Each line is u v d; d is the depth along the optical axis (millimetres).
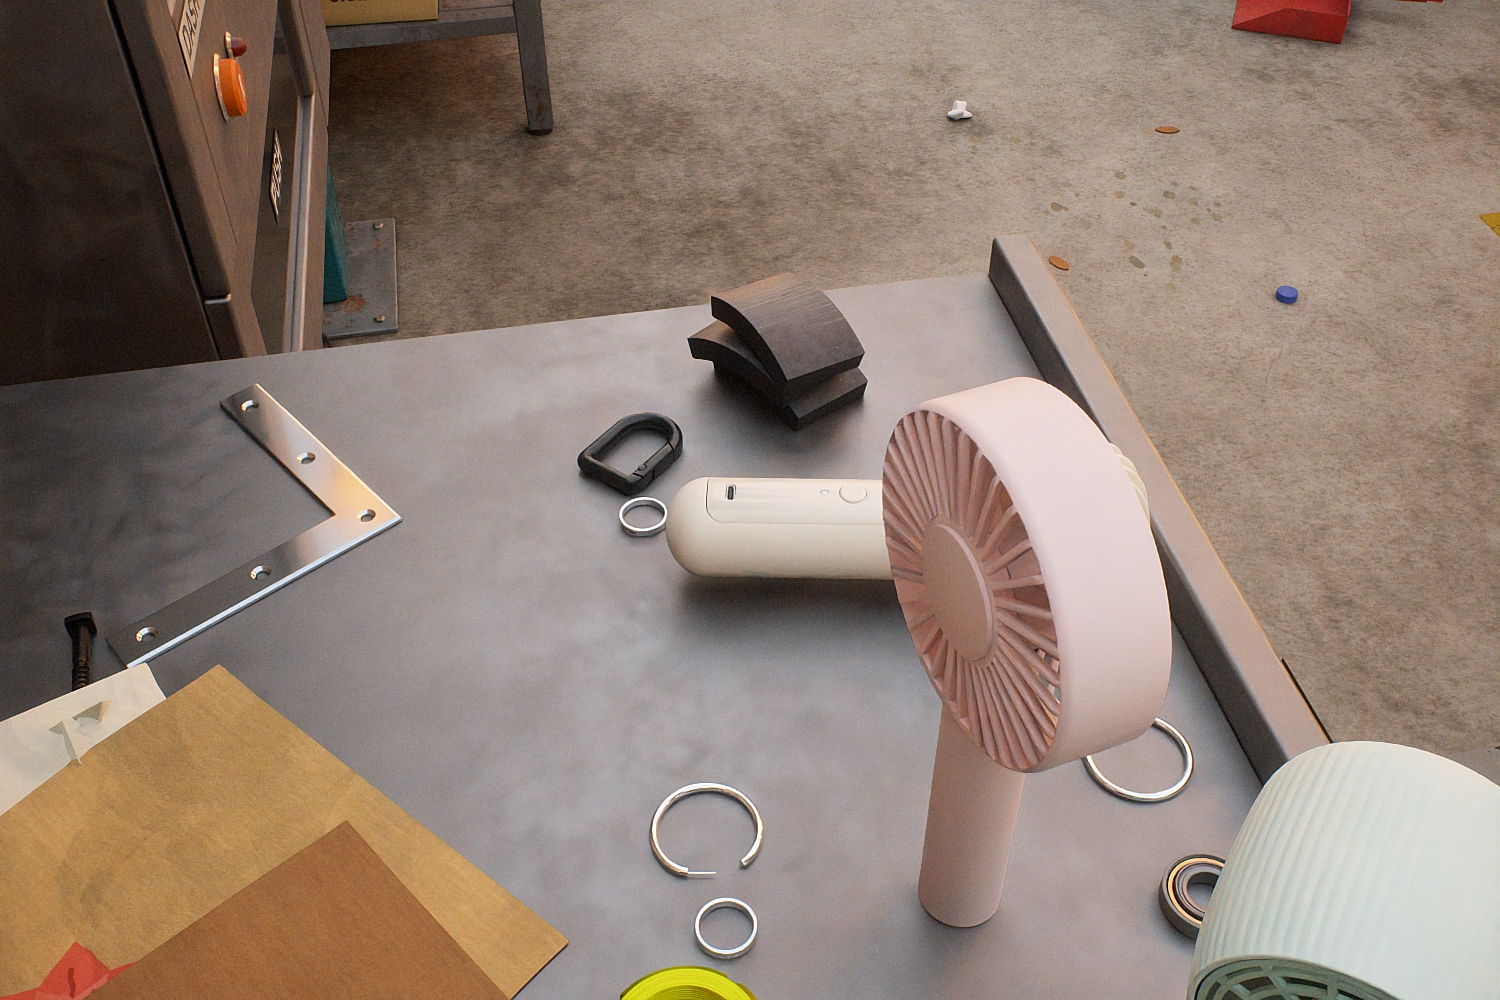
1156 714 373
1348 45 2804
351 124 2607
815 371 658
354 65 2767
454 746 550
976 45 2812
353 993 474
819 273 2267
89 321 852
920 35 2843
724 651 583
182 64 803
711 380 706
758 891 504
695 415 687
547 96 2525
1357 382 2068
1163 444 1975
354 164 2508
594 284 2250
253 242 961
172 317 860
